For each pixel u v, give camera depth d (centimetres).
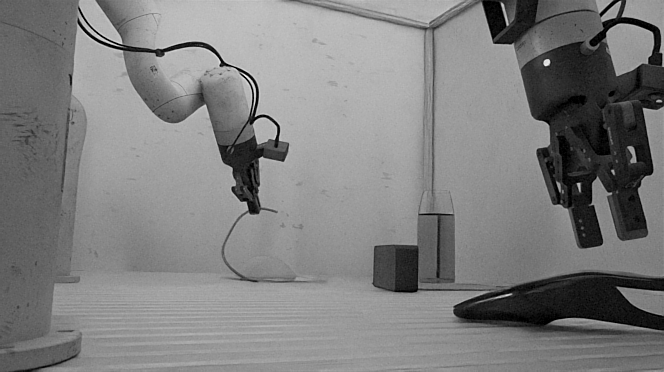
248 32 168.5
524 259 146.4
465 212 170.5
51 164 28.0
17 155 26.0
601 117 45.4
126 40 99.0
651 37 117.6
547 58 48.1
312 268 169.2
